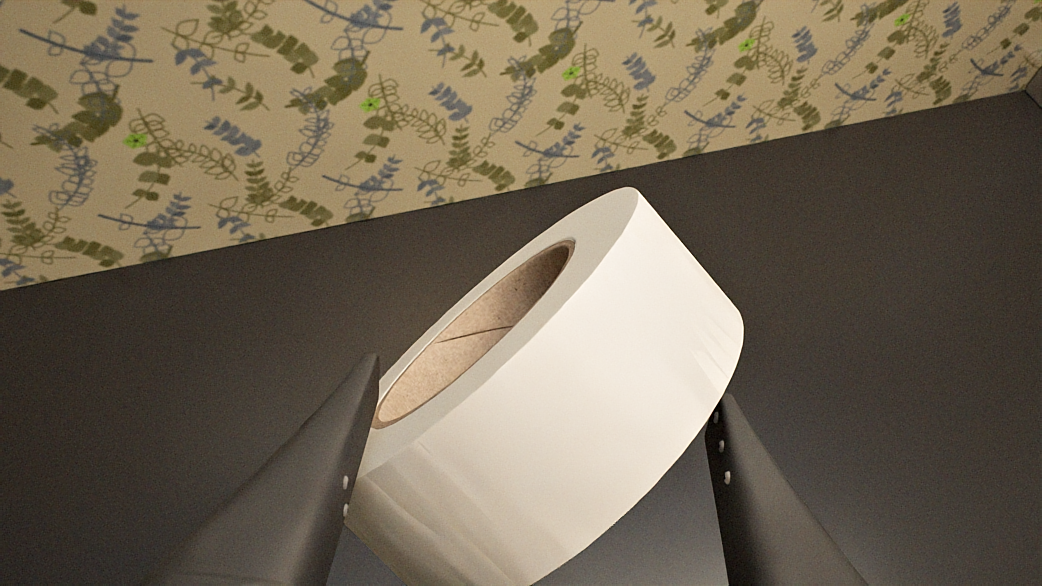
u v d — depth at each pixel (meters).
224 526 0.154
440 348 0.267
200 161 0.630
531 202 0.777
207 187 0.652
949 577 0.618
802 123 0.860
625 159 0.804
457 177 0.742
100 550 0.560
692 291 0.208
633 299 0.193
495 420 0.181
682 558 0.602
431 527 0.193
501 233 0.752
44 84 0.540
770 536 0.167
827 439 0.671
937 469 0.667
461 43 0.629
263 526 0.155
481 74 0.659
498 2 0.612
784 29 0.741
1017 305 0.774
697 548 0.608
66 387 0.622
